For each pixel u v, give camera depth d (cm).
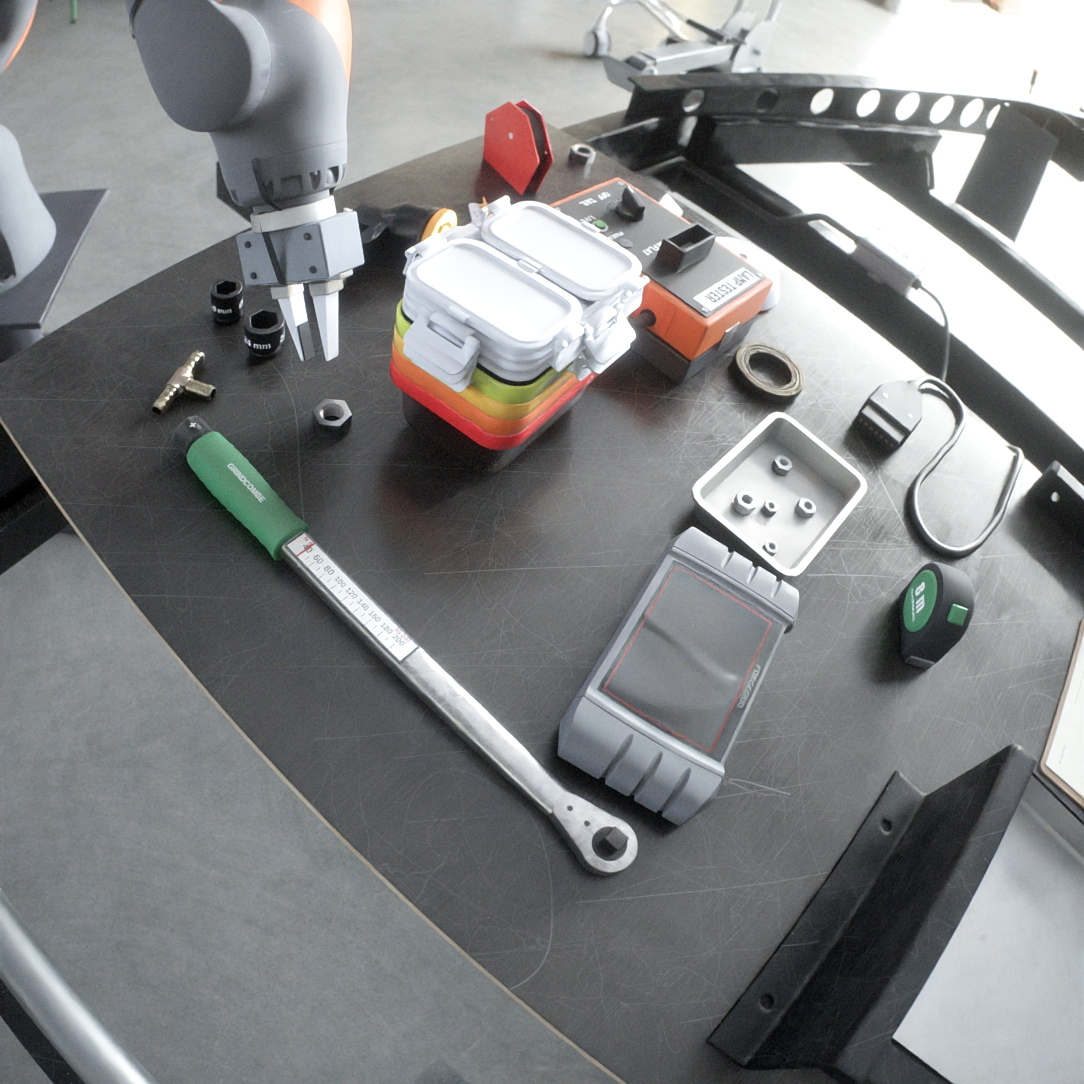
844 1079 41.1
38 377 68.1
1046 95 439.1
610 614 67.9
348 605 60.3
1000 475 90.0
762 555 70.7
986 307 222.8
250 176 55.9
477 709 58.7
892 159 158.0
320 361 75.9
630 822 58.8
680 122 129.0
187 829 103.7
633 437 78.9
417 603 64.7
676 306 78.4
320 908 102.6
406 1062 93.5
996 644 75.6
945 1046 44.8
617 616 67.9
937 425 91.7
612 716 58.8
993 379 124.8
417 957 101.9
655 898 55.9
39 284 97.5
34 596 115.5
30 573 117.3
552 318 60.0
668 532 73.7
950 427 92.2
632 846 56.1
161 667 115.2
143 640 116.7
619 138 118.9
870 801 63.5
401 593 64.8
